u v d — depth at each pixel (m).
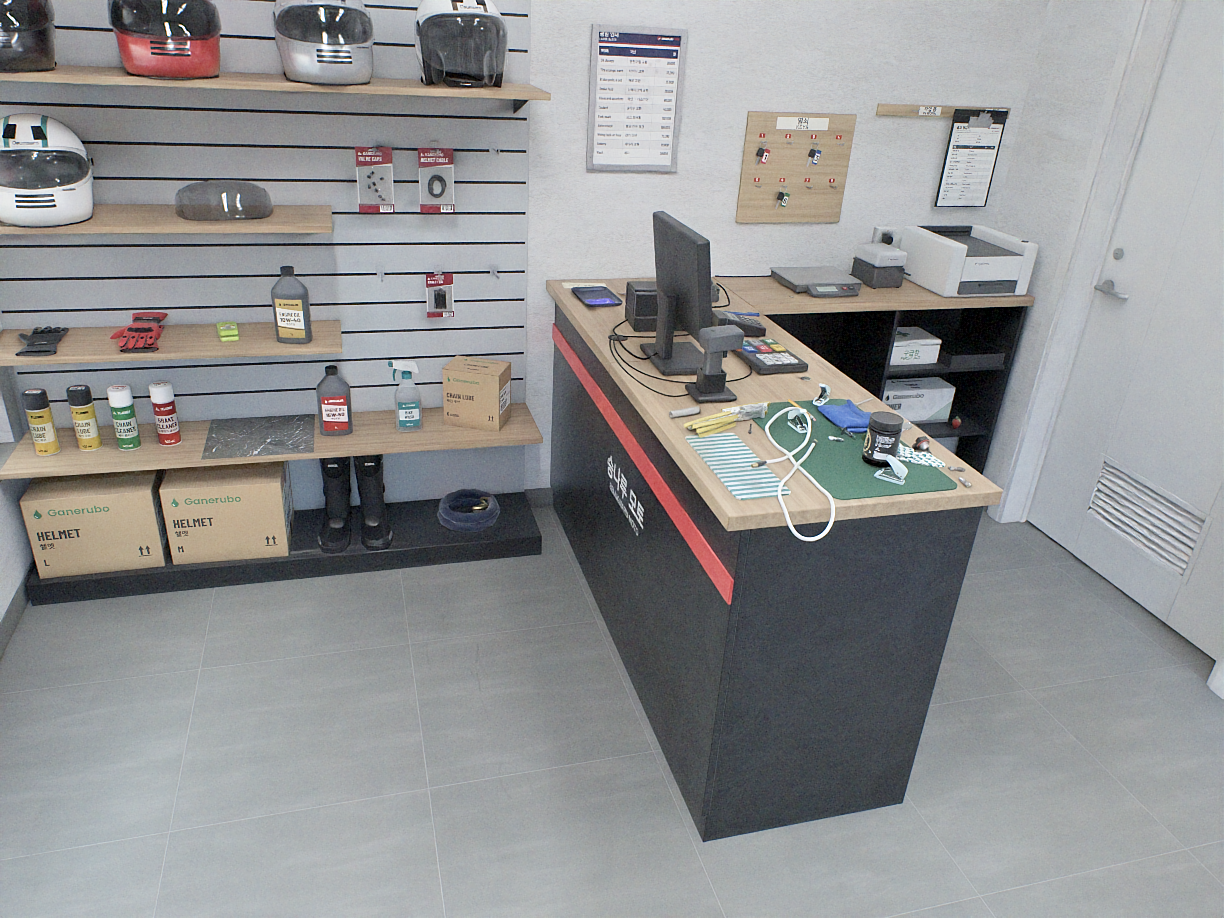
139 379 2.983
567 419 3.213
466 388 3.092
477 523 3.260
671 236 2.378
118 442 2.859
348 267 3.003
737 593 1.871
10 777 2.260
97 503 2.816
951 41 3.238
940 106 3.324
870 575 1.951
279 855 2.099
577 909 2.016
